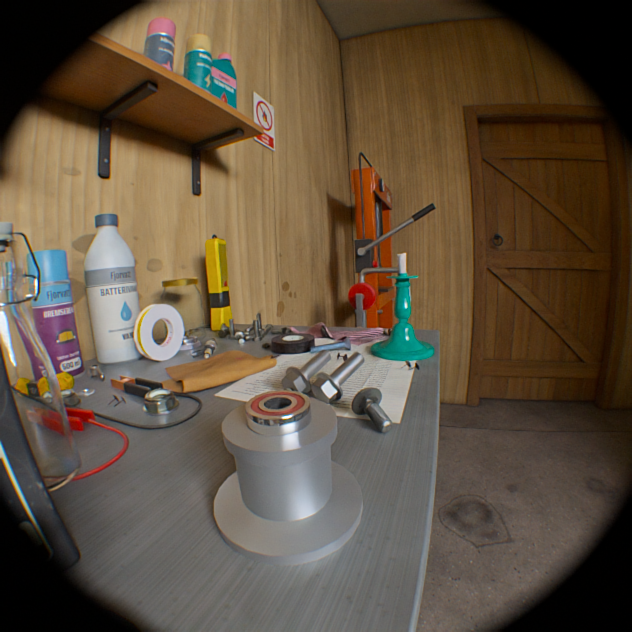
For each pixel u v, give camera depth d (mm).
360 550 133
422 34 1676
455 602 705
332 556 130
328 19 1653
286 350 493
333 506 152
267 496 138
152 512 157
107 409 299
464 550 906
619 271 1506
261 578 117
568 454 1312
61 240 444
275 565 125
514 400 2042
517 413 1850
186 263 750
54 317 365
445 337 2070
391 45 1779
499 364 2040
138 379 358
